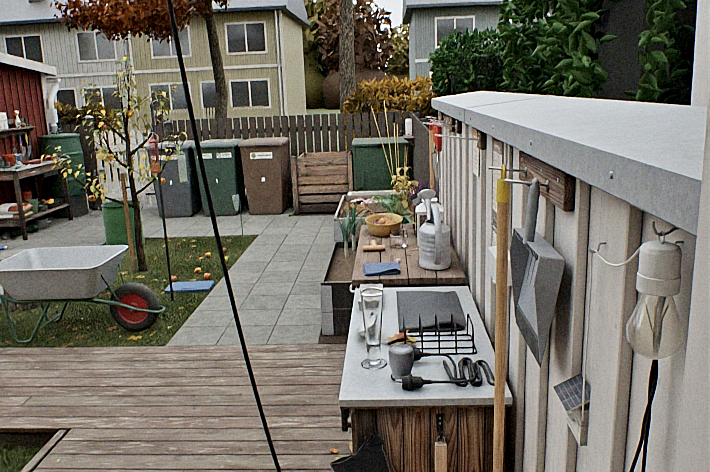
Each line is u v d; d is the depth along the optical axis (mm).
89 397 3680
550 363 1432
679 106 1268
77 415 3474
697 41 1448
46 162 8448
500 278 1488
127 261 6797
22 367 4122
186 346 4379
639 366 909
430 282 2688
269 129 9391
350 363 1929
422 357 1950
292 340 4415
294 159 8594
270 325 4716
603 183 848
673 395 748
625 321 919
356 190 8638
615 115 1276
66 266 4963
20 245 7614
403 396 1711
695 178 590
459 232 3066
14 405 3609
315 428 3259
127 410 3513
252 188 8769
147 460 3022
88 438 3233
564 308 1224
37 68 8861
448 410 1723
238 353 4230
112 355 4269
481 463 1756
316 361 4061
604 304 990
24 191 8538
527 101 2193
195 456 3044
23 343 4611
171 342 4460
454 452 1752
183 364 4089
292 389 3696
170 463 2992
